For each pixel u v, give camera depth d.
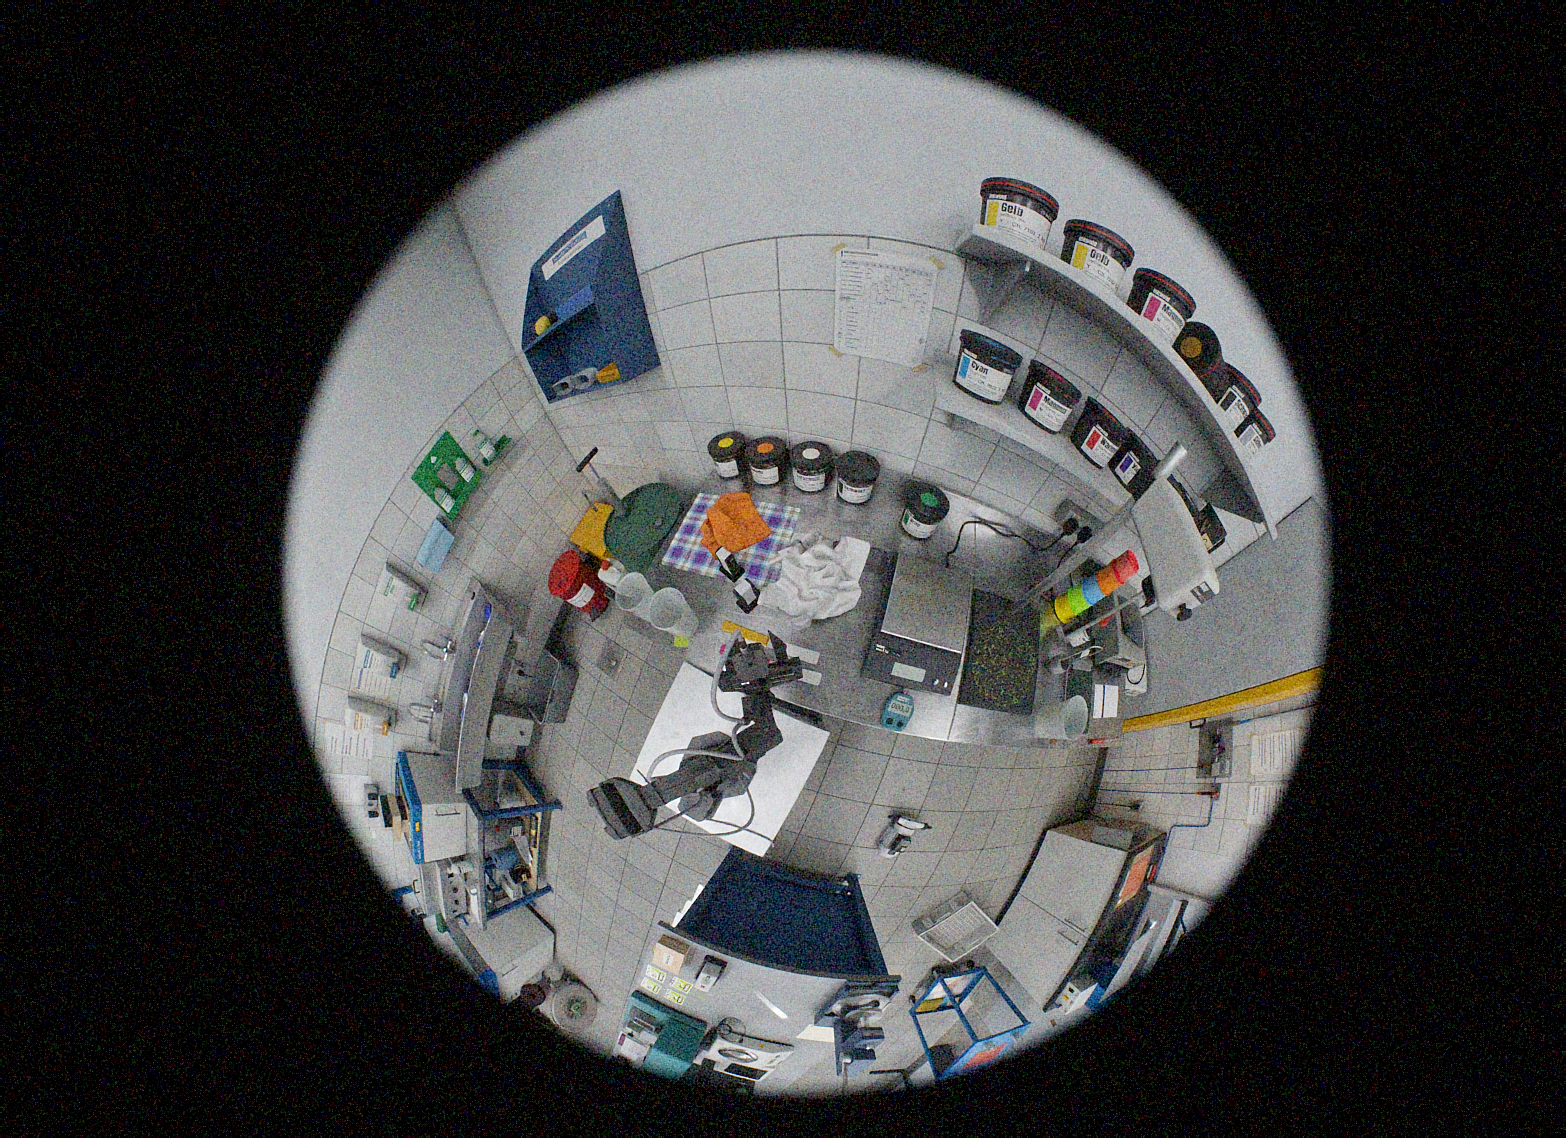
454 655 0.547
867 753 1.263
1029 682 0.560
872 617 0.681
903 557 0.673
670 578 0.736
